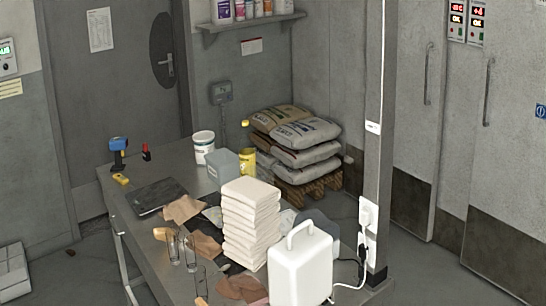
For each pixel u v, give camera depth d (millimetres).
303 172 3825
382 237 1451
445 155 3070
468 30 2651
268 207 1602
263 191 1607
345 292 1491
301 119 4101
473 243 2895
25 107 3040
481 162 2722
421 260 3132
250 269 1611
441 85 2900
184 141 2731
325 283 1404
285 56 4391
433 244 3285
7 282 2853
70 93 3466
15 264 2940
